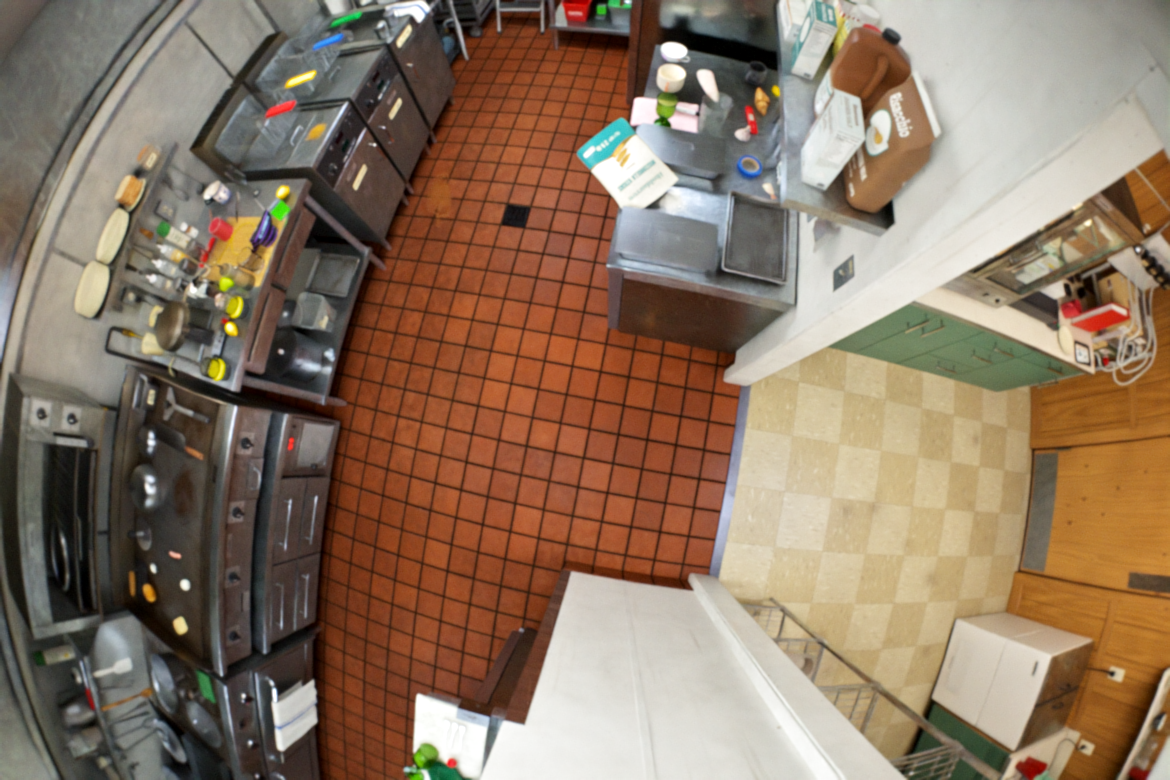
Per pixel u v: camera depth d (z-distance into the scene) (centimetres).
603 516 205.9
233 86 126.7
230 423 120.2
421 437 211.7
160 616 102.8
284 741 121.7
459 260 230.1
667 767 58.9
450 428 212.9
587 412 215.2
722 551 202.4
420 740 101.7
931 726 67.5
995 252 57.2
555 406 215.6
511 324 223.3
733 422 214.9
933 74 59.1
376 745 174.9
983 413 216.6
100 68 28.2
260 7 115.1
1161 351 103.6
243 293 129.1
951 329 149.0
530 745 60.4
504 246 231.7
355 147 164.8
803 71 87.8
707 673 102.0
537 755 57.8
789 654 132.2
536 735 64.0
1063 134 29.2
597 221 235.0
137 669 88.3
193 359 120.4
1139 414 118.4
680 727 73.6
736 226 137.0
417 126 211.2
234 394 160.0
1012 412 216.8
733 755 63.2
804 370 220.3
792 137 85.2
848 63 68.7
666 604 161.0
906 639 190.6
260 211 138.0
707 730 72.8
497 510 205.6
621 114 250.8
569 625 124.1
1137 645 73.5
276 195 139.3
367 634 190.2
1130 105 17.0
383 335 221.7
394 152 198.0
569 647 108.0
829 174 77.2
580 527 204.6
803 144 83.4
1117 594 102.9
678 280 134.2
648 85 149.3
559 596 149.4
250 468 135.3
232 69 126.7
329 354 193.9
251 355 132.2
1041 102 32.5
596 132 247.6
